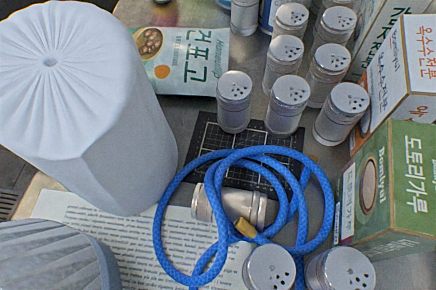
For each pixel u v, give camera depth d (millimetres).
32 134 282
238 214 399
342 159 478
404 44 356
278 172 471
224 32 580
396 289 396
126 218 453
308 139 496
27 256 290
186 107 536
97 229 448
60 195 474
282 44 459
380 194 298
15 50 303
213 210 370
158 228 433
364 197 336
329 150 486
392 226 267
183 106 537
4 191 1398
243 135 503
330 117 428
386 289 396
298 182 440
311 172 460
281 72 470
